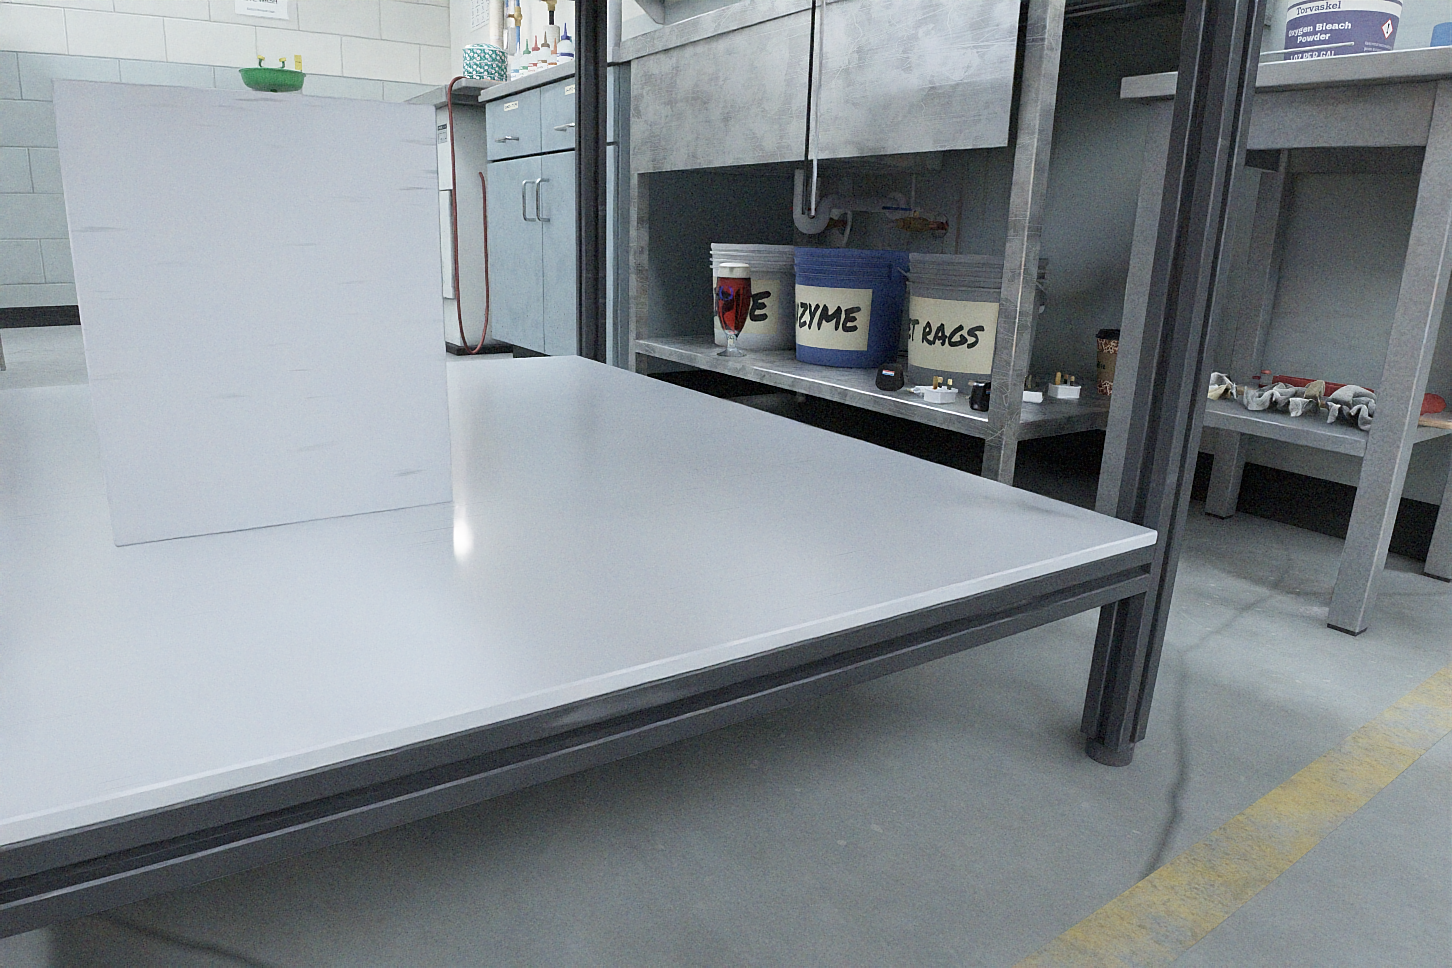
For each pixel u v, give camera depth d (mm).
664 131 1985
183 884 381
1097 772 809
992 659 1029
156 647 486
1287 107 1099
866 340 1850
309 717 424
